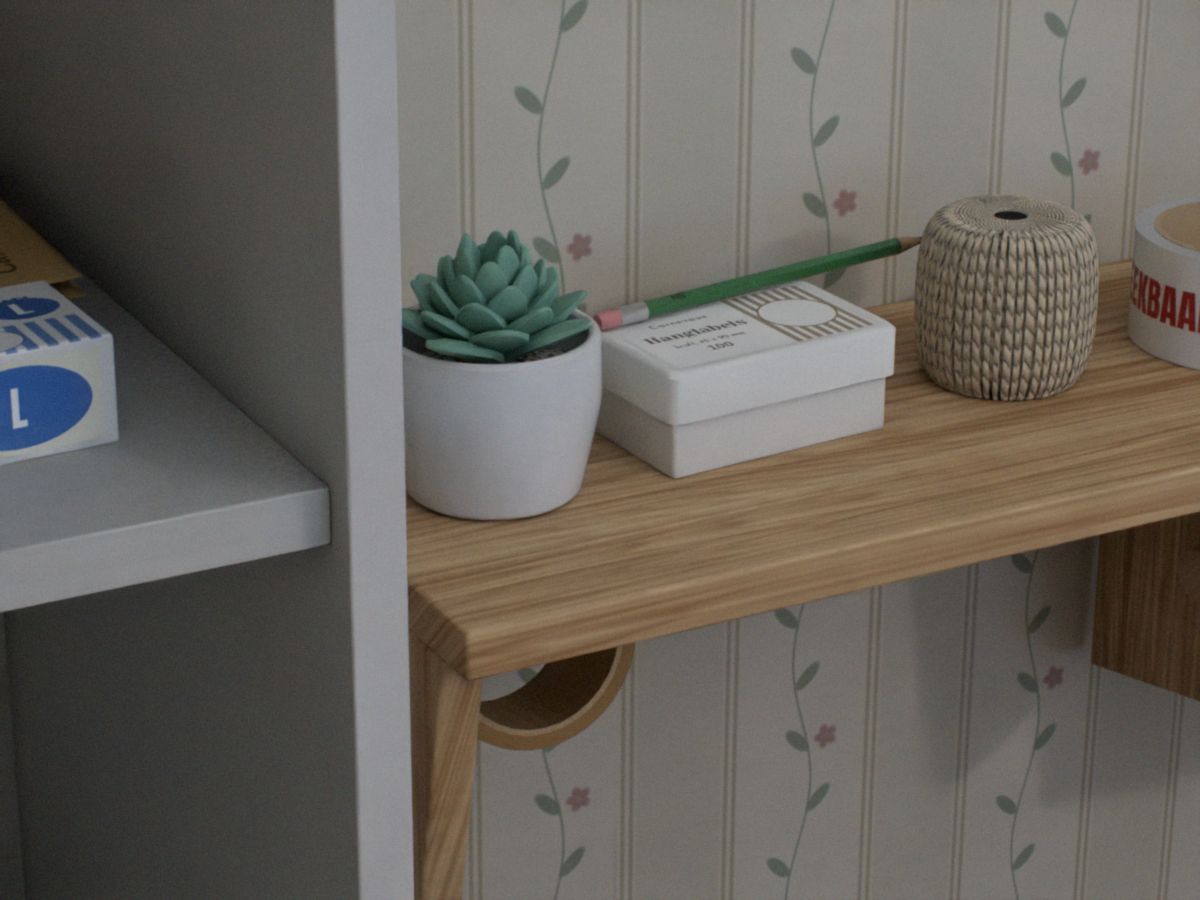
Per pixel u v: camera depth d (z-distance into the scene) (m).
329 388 0.859
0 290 0.921
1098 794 1.572
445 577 1.124
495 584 1.119
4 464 0.885
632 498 1.191
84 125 1.011
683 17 1.297
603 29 1.280
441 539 1.155
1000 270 1.259
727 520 1.172
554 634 1.100
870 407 1.251
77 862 1.179
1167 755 1.586
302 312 0.867
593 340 1.163
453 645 1.094
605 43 1.283
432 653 1.114
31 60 1.049
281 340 0.886
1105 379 1.311
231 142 0.893
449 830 1.153
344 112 0.820
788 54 1.328
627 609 1.112
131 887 1.121
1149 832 1.600
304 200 0.851
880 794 1.501
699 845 1.458
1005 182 1.408
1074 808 1.568
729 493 1.196
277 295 0.882
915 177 1.383
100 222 1.014
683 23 1.298
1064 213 1.288
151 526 0.849
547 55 1.272
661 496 1.193
